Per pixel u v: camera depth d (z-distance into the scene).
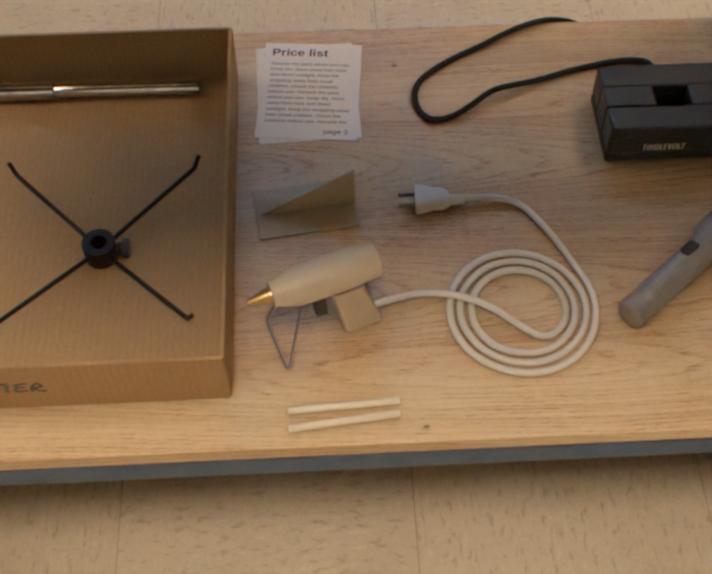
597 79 1.153
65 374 0.937
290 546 1.120
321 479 1.161
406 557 1.114
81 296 1.043
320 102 1.186
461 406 0.984
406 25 1.543
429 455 0.987
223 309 0.957
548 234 1.085
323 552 1.116
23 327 1.024
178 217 1.096
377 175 1.132
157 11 1.557
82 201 1.107
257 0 1.571
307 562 1.111
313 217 1.099
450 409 0.982
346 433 0.968
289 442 0.963
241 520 1.135
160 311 1.034
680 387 0.995
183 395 0.978
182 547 1.119
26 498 1.148
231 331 1.008
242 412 0.980
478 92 1.197
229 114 1.084
